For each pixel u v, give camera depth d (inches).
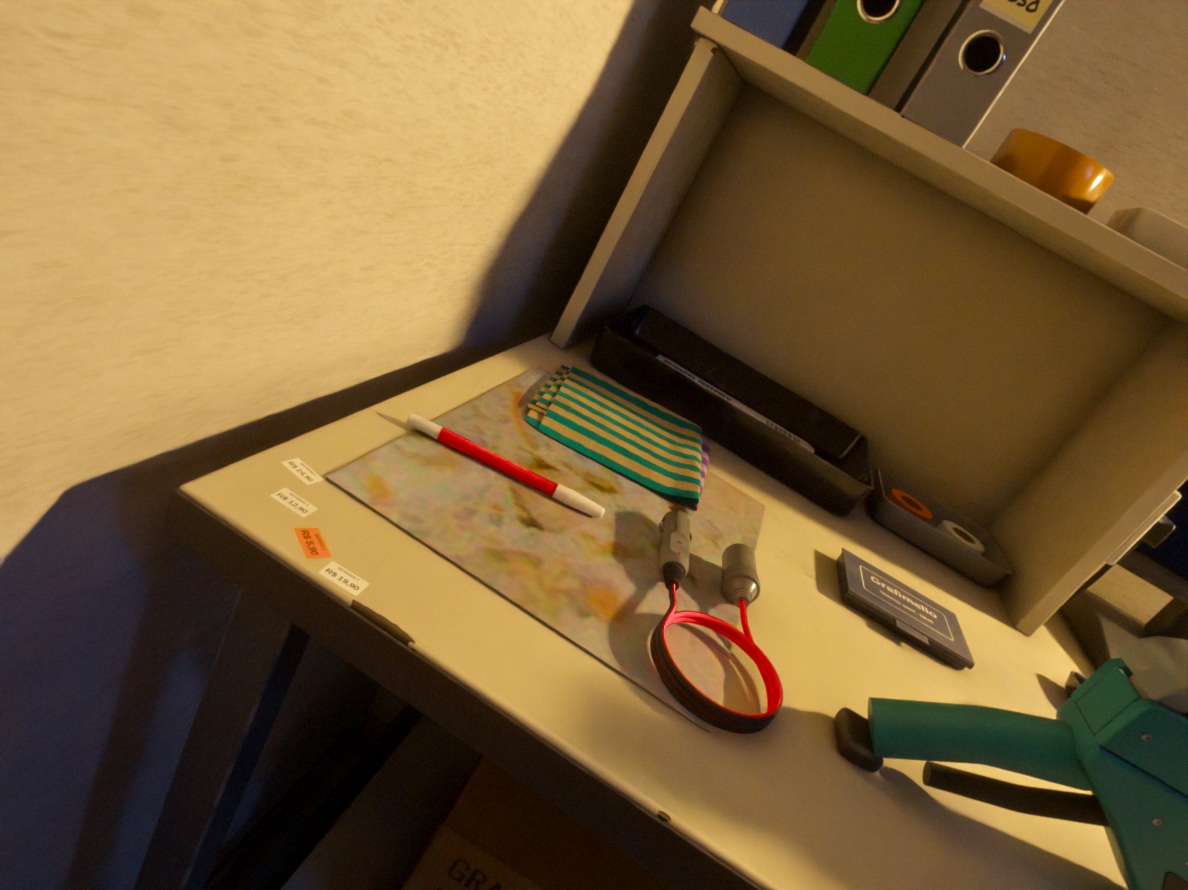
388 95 15.56
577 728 13.42
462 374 23.82
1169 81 29.17
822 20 32.04
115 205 11.19
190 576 19.50
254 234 14.29
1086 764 14.97
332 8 12.84
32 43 8.92
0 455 11.89
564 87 23.14
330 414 21.45
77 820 21.63
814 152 33.00
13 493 12.58
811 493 29.12
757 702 16.64
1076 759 15.23
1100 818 15.87
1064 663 27.71
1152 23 28.81
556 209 28.80
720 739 15.01
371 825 39.08
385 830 39.21
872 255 33.53
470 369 24.45
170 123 11.25
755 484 28.04
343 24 13.28
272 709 17.82
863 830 14.76
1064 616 32.47
